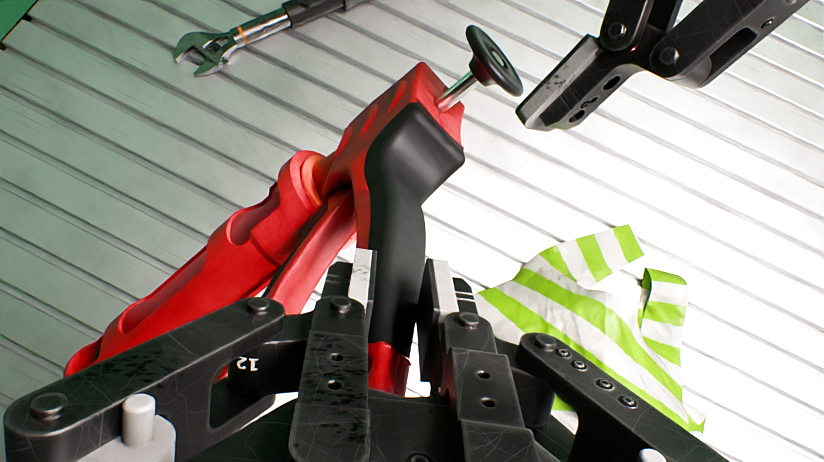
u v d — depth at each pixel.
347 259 0.682
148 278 0.654
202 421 0.122
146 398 0.103
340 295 0.162
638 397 0.131
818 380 0.694
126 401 0.102
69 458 0.096
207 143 0.708
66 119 0.706
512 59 0.786
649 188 0.748
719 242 0.744
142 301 0.411
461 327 0.146
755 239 0.741
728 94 0.803
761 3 0.160
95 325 0.634
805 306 0.721
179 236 0.671
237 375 0.137
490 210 0.731
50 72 0.729
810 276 0.733
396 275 0.196
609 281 0.706
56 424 0.094
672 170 0.759
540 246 0.710
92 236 0.662
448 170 0.279
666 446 0.116
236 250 0.336
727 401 0.676
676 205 0.745
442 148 0.274
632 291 0.705
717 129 0.784
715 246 0.733
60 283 0.643
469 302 0.172
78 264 0.651
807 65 0.831
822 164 0.784
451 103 0.302
